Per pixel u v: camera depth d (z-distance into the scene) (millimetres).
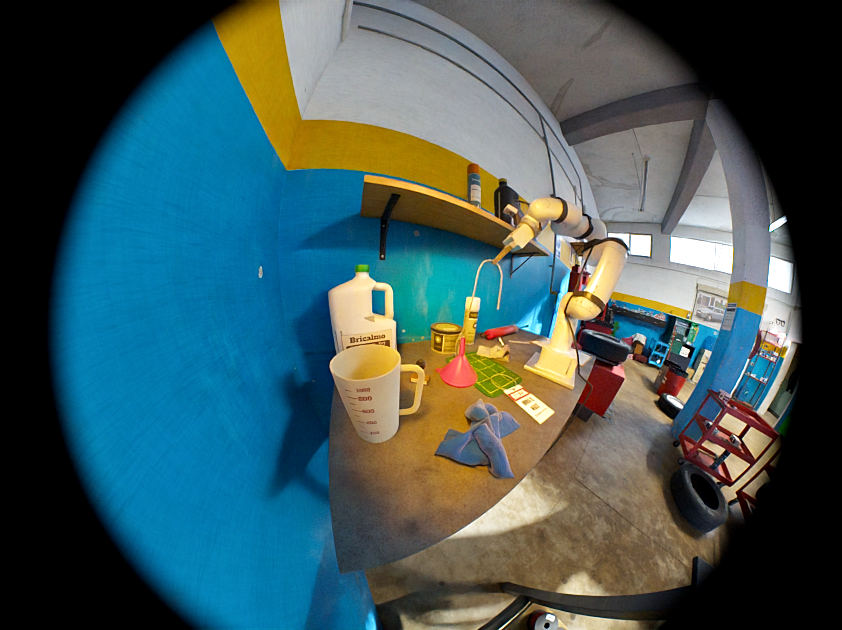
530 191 721
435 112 317
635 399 863
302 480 253
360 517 98
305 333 463
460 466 180
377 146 331
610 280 205
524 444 202
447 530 91
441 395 349
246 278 205
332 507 100
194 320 79
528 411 274
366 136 295
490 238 600
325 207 360
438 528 94
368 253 483
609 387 737
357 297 349
